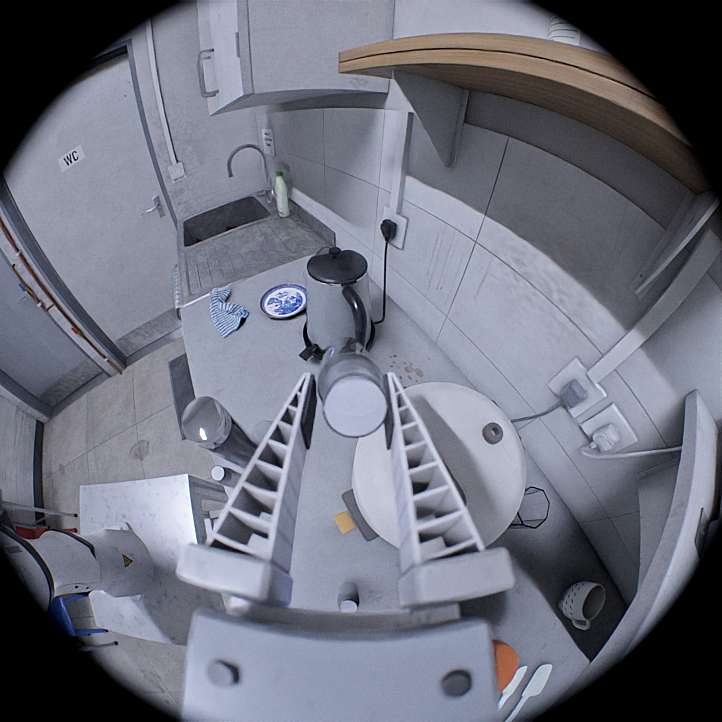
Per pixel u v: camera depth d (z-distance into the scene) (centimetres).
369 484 25.8
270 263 82.3
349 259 46.2
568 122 14.7
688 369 13.1
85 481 101.8
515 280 35.7
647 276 15.1
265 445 8.5
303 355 55.6
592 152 14.8
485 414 29.8
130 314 143.5
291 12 13.1
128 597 23.6
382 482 25.4
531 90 11.0
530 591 29.4
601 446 26.9
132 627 19.6
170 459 123.4
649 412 19.8
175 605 26.5
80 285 100.7
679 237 8.3
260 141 102.6
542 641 21.2
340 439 49.5
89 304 113.6
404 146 37.9
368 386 9.8
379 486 25.2
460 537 6.2
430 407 30.2
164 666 43.9
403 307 69.5
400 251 59.0
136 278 129.8
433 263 51.3
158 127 67.0
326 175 69.0
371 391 9.8
